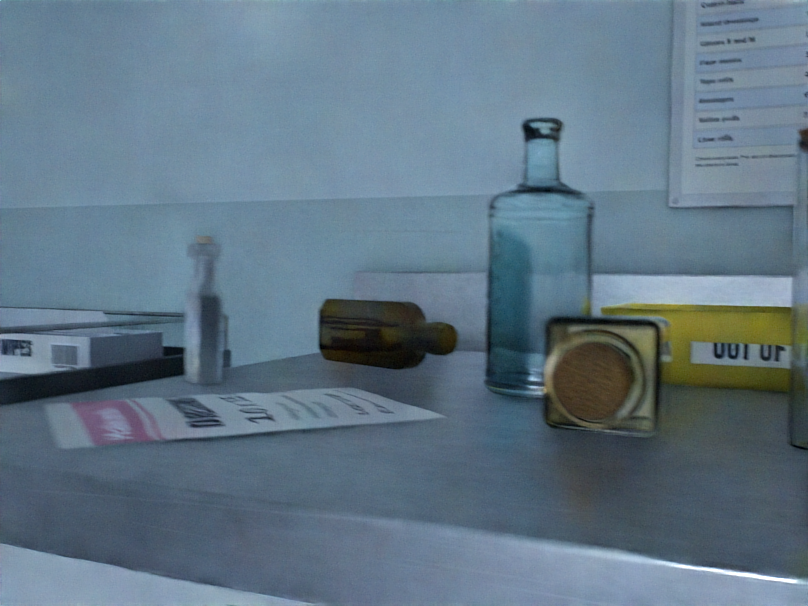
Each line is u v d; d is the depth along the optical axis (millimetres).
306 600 255
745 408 479
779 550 219
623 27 802
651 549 218
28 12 1107
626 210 805
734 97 758
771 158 747
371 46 909
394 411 433
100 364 793
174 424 374
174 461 315
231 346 989
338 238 930
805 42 734
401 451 341
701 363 571
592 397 360
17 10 1114
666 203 790
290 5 948
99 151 1063
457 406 469
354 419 410
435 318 865
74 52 1076
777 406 489
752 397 528
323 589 252
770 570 204
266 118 963
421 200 889
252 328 977
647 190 797
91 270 1072
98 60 1061
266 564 260
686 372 577
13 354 816
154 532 277
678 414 452
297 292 952
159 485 279
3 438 353
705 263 778
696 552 216
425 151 886
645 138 797
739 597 206
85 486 289
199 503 270
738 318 558
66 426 377
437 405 471
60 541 294
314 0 935
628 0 800
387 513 249
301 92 944
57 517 294
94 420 385
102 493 286
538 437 377
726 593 207
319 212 938
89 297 1075
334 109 928
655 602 214
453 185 875
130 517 281
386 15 901
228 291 989
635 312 587
